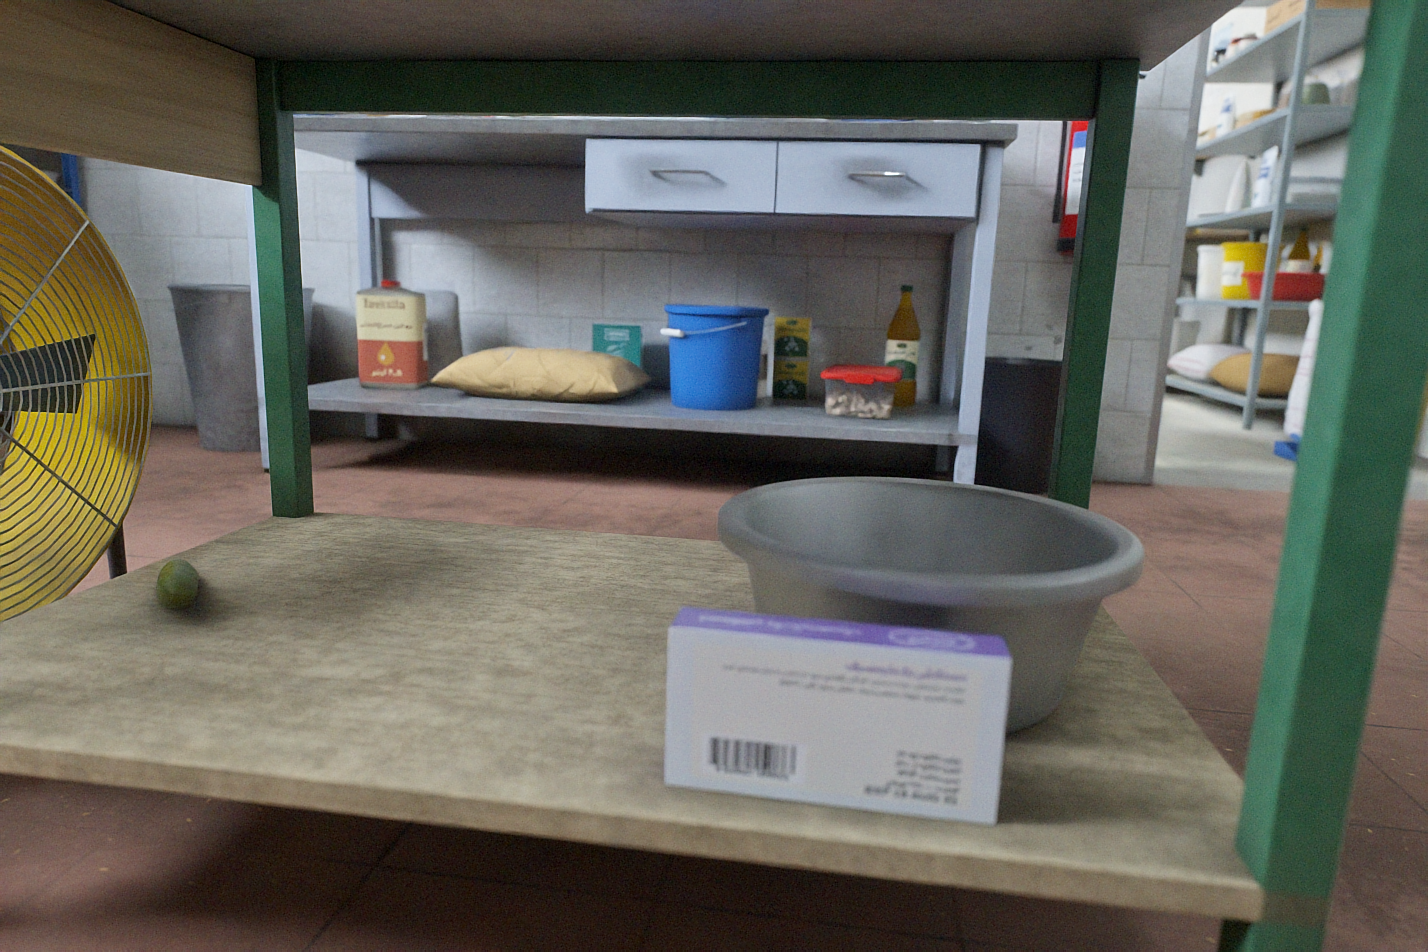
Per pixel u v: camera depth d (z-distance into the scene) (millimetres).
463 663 794
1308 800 514
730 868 829
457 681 758
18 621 853
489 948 720
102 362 1139
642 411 2274
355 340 2902
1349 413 473
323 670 770
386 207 2740
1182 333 5046
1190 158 2458
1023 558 865
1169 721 730
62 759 634
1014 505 880
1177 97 2437
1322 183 3857
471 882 798
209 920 740
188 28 1006
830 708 582
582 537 1196
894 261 2620
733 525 731
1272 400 3836
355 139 2263
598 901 779
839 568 636
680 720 602
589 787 606
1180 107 2440
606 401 2440
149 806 894
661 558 1116
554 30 963
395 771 618
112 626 848
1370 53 466
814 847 564
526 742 662
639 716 708
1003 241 2568
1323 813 514
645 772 627
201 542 1758
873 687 575
